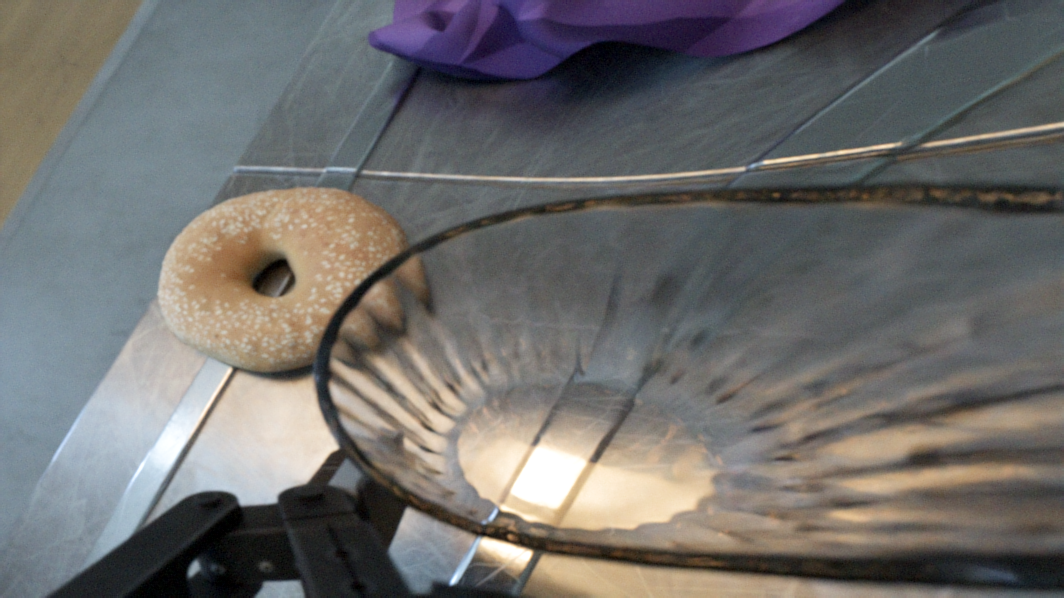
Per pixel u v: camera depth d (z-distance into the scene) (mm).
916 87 167
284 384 218
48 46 1913
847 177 163
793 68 180
